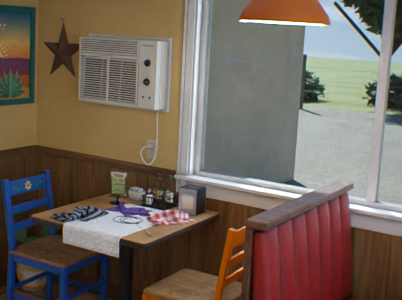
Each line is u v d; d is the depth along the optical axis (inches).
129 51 159.07
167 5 158.15
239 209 153.78
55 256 153.88
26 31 177.04
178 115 159.93
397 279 135.97
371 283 138.99
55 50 176.23
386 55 134.12
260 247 105.34
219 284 128.19
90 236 135.13
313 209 120.83
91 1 170.11
